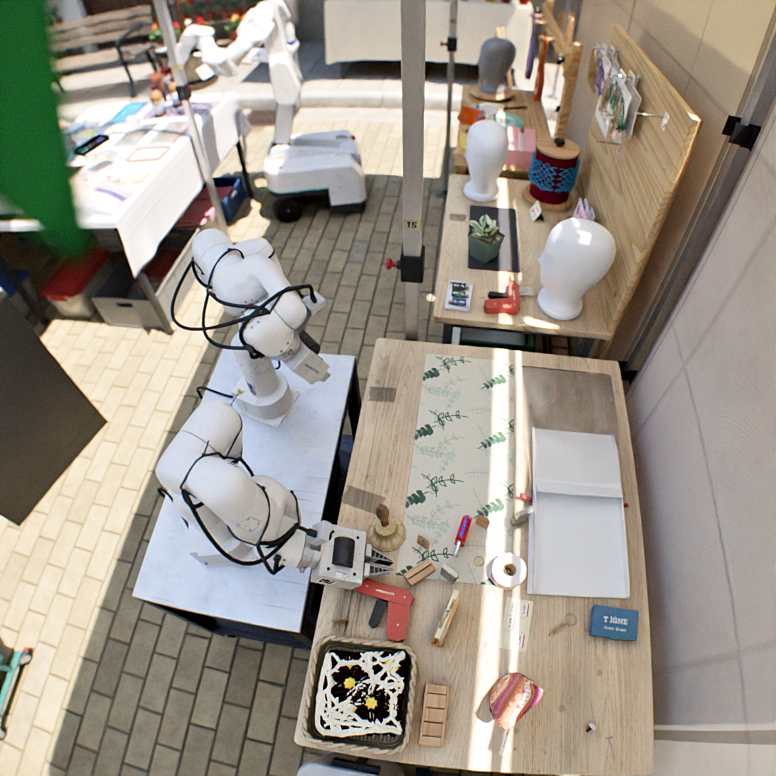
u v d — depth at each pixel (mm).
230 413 771
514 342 2032
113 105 2661
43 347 1640
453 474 1103
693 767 675
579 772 713
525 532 1013
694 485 913
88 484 1890
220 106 2491
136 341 2398
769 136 692
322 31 5156
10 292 2380
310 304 904
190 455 700
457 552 991
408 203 1020
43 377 1682
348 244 2815
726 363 843
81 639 1497
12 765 1192
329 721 751
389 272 2653
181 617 1179
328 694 781
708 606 777
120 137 2321
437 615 912
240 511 695
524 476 1095
